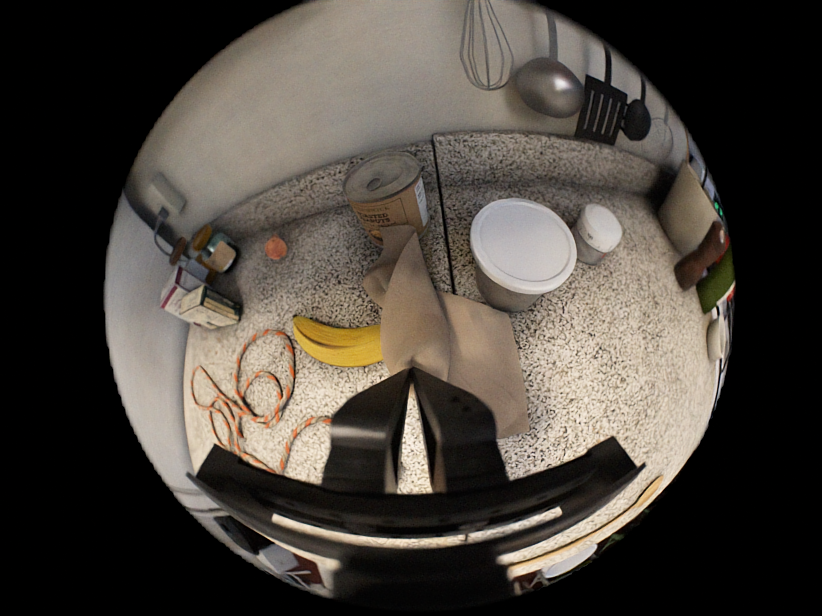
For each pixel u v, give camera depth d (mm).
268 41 63
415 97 195
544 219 173
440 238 281
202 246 261
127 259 122
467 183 311
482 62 143
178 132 102
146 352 177
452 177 301
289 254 321
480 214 183
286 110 178
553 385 191
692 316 157
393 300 198
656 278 202
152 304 216
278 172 269
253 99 141
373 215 228
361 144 254
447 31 106
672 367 148
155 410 151
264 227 355
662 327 175
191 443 206
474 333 223
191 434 215
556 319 217
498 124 227
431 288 214
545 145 231
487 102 197
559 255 158
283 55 99
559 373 195
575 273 233
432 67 155
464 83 175
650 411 140
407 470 182
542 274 154
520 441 176
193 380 264
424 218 270
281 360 251
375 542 141
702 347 126
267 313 284
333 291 277
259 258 336
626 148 197
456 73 162
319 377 235
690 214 132
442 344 161
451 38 115
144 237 176
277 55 94
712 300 110
